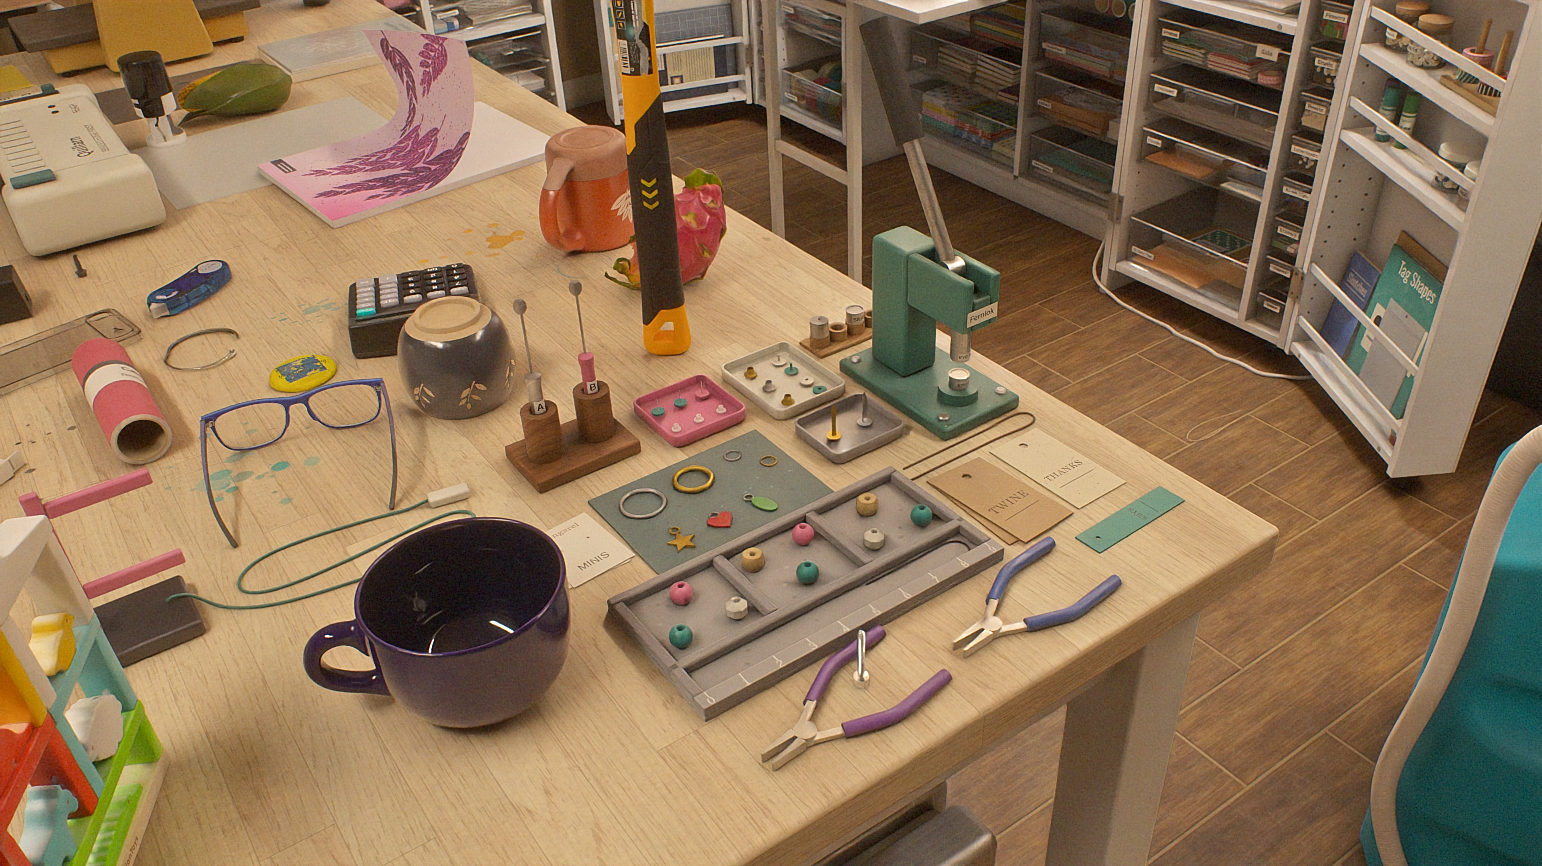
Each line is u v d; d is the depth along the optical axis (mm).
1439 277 2206
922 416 958
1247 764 1799
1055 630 774
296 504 916
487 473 938
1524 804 1381
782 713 727
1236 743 1832
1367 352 2394
